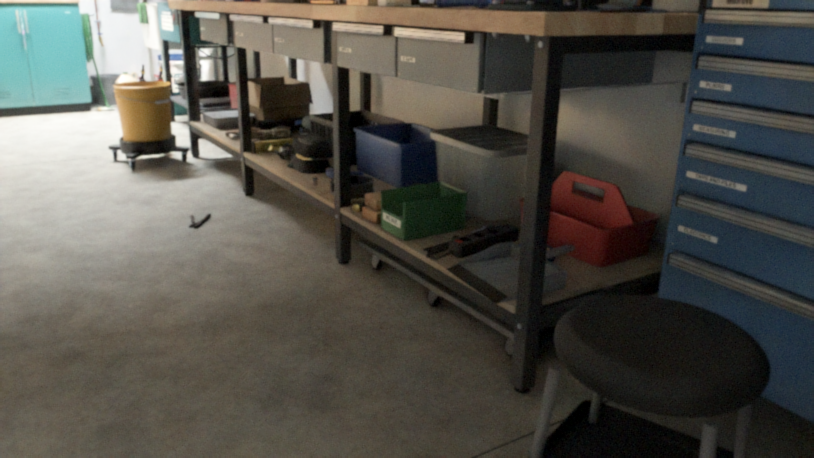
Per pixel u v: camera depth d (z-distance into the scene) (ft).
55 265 7.828
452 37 5.197
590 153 7.551
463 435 4.891
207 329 6.387
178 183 11.342
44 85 17.345
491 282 5.715
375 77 11.386
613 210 6.282
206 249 8.405
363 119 10.973
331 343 6.169
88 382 5.472
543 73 4.609
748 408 3.888
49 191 10.771
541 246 5.030
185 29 12.404
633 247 6.253
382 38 6.252
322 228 9.240
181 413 5.090
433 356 5.972
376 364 5.827
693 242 4.772
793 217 4.128
